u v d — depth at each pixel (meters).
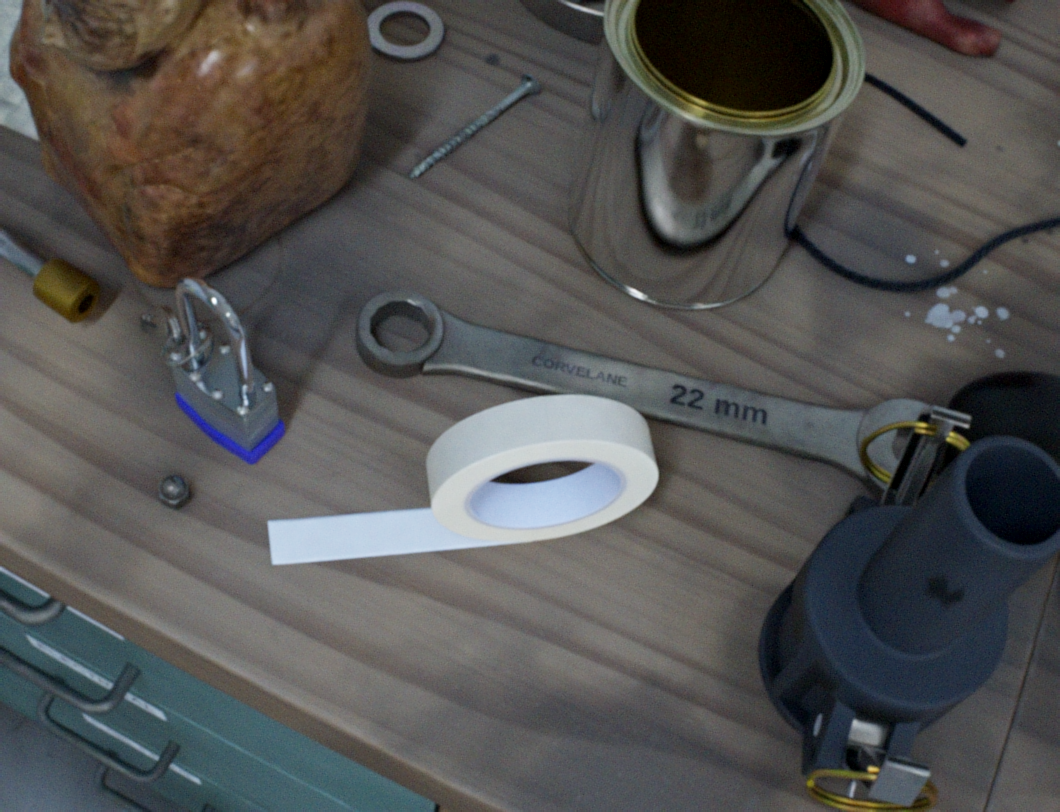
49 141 0.497
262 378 0.483
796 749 0.473
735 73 0.566
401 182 0.580
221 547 0.487
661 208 0.506
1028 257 0.602
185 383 0.488
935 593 0.386
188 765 0.960
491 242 0.570
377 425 0.520
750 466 0.530
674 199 0.499
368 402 0.524
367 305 0.531
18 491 0.488
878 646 0.427
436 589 0.489
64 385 0.513
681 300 0.554
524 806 0.453
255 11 0.439
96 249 0.546
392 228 0.568
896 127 0.632
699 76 0.574
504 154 0.595
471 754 0.460
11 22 0.600
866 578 0.425
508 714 0.468
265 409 0.486
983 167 0.627
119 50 0.432
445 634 0.481
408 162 0.586
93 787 1.292
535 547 0.502
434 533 0.500
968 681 0.424
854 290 0.579
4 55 0.589
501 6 0.642
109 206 0.497
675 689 0.480
